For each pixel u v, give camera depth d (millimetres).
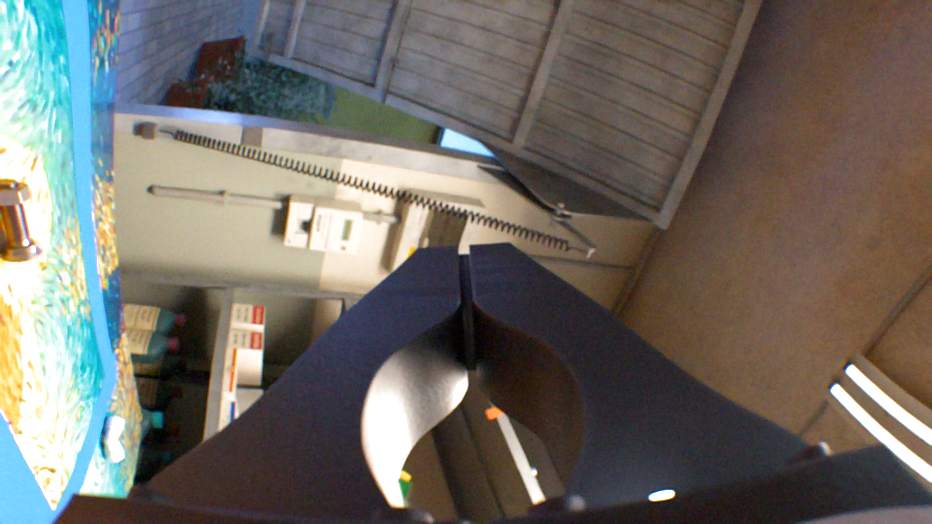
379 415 68
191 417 1426
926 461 883
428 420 84
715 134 1686
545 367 73
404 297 83
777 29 1379
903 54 1017
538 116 1661
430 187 1557
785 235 1377
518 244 1780
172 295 1487
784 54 1361
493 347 80
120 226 1297
